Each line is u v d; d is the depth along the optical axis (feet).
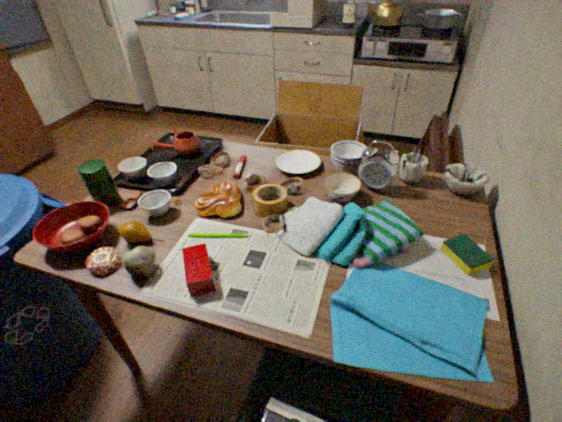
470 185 3.329
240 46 8.863
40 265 2.941
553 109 2.581
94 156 9.080
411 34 7.770
